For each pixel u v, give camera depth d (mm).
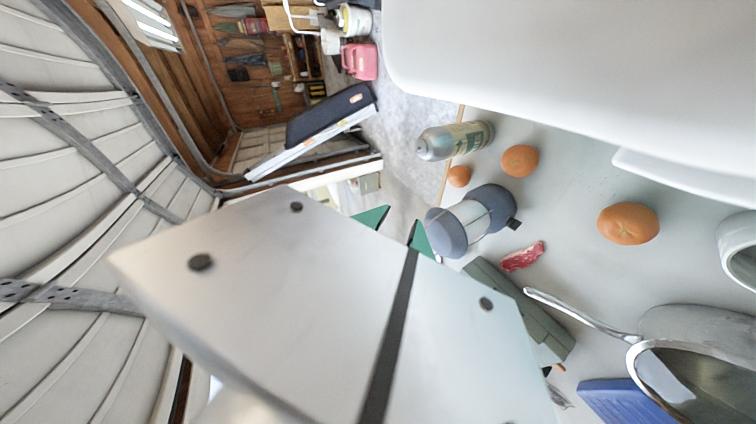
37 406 433
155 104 1686
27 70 656
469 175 437
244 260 51
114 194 818
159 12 1934
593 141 237
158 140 1248
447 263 675
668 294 205
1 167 525
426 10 84
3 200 511
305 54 3616
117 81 975
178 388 643
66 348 491
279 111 4161
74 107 721
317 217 81
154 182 1097
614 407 269
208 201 1600
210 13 2670
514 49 60
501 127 352
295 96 4183
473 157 434
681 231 184
